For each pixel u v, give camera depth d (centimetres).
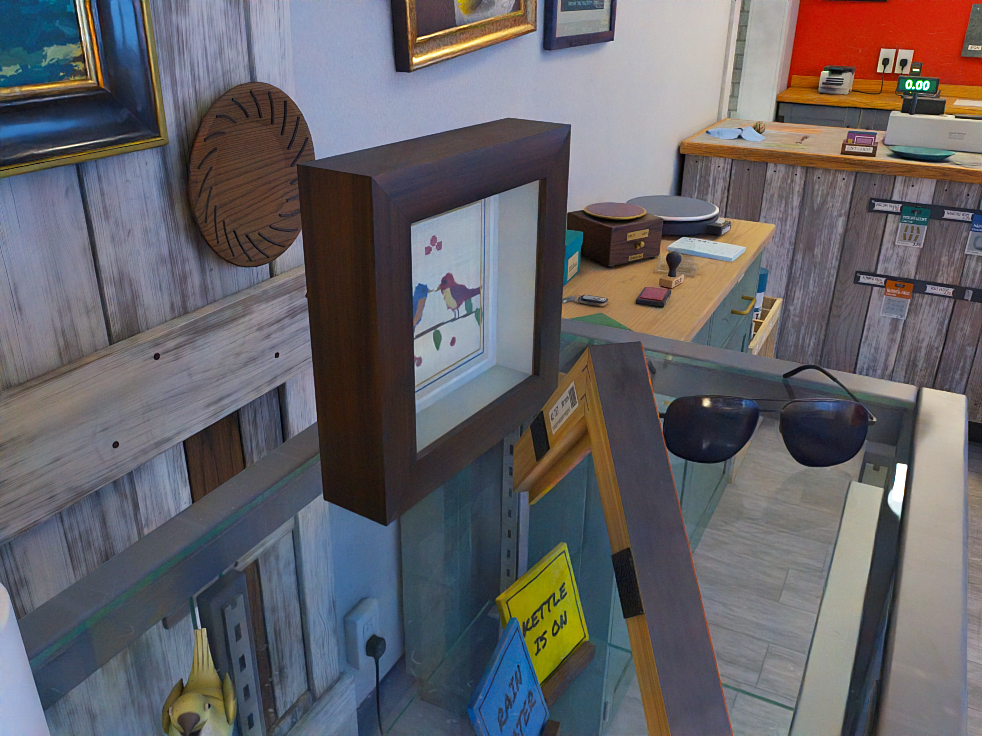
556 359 63.0
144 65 83.3
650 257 187.7
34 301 81.5
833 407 54.1
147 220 91.9
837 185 275.9
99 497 93.3
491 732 63.8
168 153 92.6
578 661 79.1
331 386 47.8
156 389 94.3
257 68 101.7
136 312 93.1
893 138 287.6
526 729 69.4
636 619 32.6
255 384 109.1
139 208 90.7
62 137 77.2
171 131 92.4
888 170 265.1
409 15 129.7
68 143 77.8
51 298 83.1
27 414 80.5
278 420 120.7
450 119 153.4
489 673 65.2
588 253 184.8
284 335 112.4
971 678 191.1
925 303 276.3
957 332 275.1
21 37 73.3
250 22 99.4
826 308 291.8
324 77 120.1
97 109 79.9
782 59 430.0
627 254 182.0
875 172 267.0
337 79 122.8
